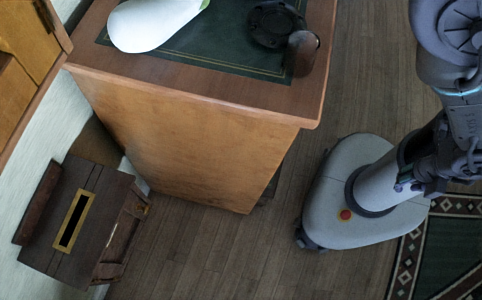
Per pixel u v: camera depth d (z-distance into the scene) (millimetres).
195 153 707
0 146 318
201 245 1109
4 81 312
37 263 507
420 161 366
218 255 1082
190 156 734
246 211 1115
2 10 291
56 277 492
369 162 1015
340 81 1502
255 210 1183
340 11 1752
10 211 490
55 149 608
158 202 1218
